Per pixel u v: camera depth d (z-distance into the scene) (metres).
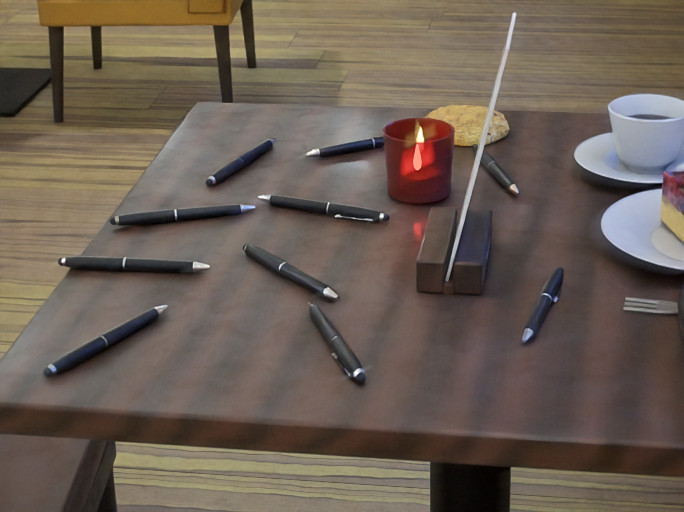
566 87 4.114
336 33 4.656
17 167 3.663
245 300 1.262
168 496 2.333
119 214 1.440
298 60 4.407
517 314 1.225
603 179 1.490
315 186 1.493
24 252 3.197
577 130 1.621
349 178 1.510
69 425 1.112
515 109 3.958
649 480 2.338
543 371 1.137
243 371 1.150
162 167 1.552
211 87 4.196
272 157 1.570
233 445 1.096
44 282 3.057
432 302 1.250
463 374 1.136
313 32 4.673
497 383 1.122
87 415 1.106
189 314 1.241
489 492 1.450
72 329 1.222
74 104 4.092
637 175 1.482
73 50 4.565
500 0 4.962
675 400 1.092
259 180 1.512
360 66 4.338
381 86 4.164
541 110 3.945
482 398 1.103
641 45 4.456
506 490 1.468
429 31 4.650
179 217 1.416
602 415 1.076
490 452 1.063
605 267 1.303
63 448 1.596
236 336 1.203
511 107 3.973
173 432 1.100
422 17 4.796
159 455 2.443
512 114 1.674
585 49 4.434
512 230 1.381
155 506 2.309
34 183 3.563
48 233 3.287
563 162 1.535
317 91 4.138
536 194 1.459
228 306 1.253
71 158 3.711
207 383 1.134
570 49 4.437
